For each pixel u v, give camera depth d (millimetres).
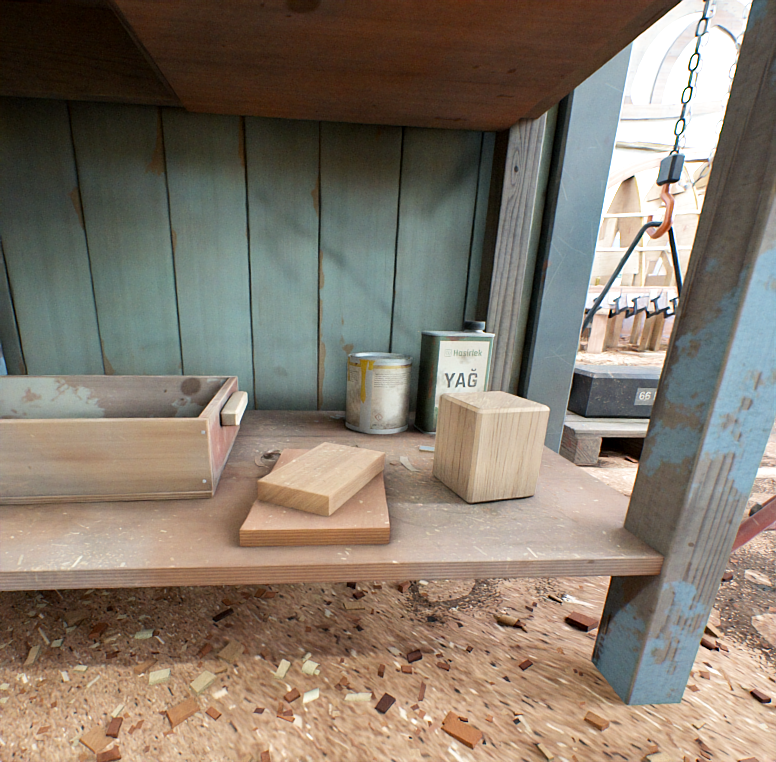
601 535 418
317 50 494
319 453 503
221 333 831
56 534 392
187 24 454
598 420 1232
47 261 770
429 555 376
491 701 442
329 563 361
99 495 454
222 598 572
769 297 316
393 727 405
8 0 612
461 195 790
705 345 345
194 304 812
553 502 486
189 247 782
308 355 856
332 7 421
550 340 853
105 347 823
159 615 535
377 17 434
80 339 814
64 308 796
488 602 604
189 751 380
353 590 599
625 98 6051
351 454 503
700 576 390
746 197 312
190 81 574
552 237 795
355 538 386
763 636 556
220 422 527
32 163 724
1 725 396
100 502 455
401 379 705
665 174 1144
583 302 836
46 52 634
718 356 334
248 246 796
